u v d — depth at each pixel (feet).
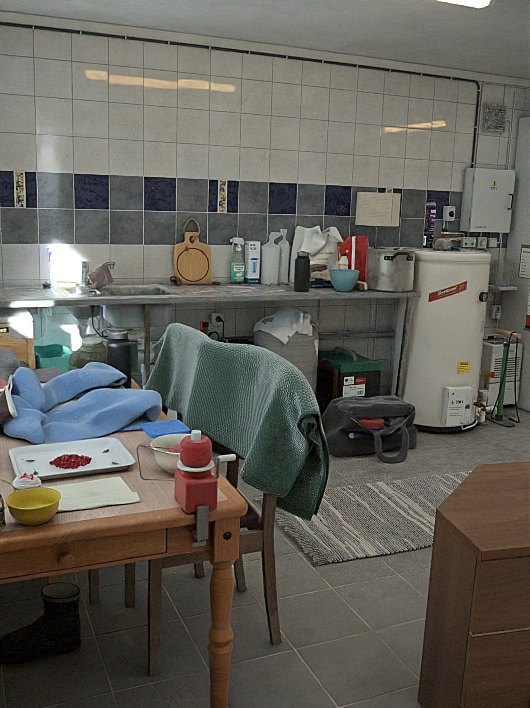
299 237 15.012
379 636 7.961
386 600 8.698
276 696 6.924
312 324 14.078
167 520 5.399
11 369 8.246
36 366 12.319
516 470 7.516
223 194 14.358
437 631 6.491
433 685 6.580
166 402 9.316
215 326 14.888
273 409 7.102
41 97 12.636
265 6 11.278
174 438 6.528
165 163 13.765
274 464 7.156
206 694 6.915
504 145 16.859
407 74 15.443
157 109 13.490
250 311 15.134
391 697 6.963
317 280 14.345
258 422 7.679
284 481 7.191
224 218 14.474
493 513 6.432
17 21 12.190
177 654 7.515
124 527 5.268
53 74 12.635
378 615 8.371
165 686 7.007
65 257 13.387
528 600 5.940
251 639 7.825
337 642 7.825
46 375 8.829
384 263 14.049
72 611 7.355
